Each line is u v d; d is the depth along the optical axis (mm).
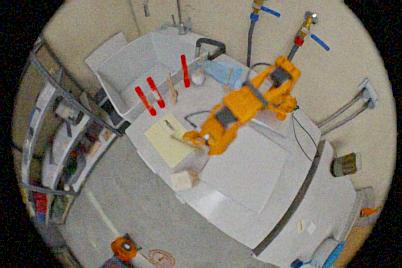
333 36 132
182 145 373
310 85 366
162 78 846
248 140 375
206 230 969
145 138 381
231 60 504
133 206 1023
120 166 1159
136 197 1059
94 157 1079
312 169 370
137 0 486
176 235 941
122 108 521
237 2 285
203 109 414
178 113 409
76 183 943
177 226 978
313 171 357
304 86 395
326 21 110
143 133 386
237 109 187
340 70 197
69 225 718
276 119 388
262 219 297
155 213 1015
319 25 147
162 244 892
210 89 443
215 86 448
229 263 807
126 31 806
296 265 185
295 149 369
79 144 924
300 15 174
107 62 553
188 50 596
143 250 837
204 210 313
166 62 852
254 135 380
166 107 417
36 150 398
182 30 550
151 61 846
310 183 329
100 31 567
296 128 396
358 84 148
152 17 638
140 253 803
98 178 1093
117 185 1087
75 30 314
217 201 322
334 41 143
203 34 567
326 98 331
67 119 589
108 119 1238
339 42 127
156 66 897
